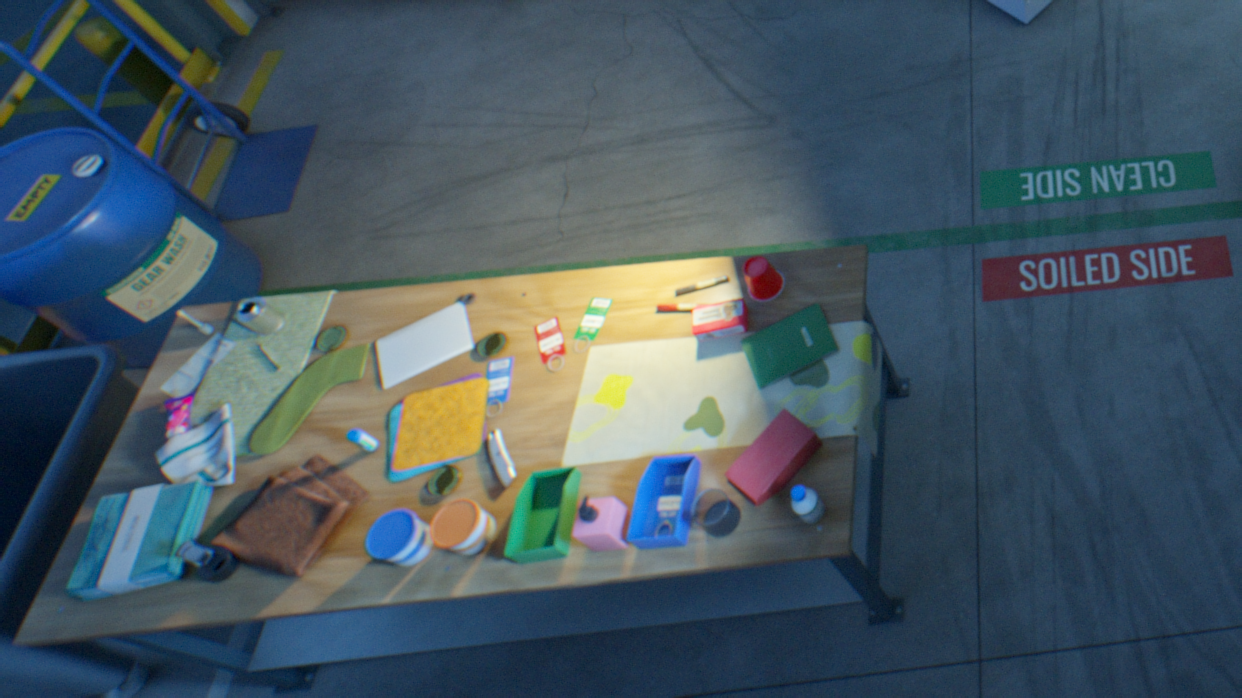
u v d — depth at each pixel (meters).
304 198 3.909
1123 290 3.738
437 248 3.786
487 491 2.430
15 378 2.791
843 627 3.021
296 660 2.723
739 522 2.401
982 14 4.577
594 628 2.792
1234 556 3.169
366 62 4.339
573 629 2.789
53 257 2.998
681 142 4.111
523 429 2.526
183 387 2.570
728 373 2.630
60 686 2.611
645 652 2.966
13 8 5.996
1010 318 3.660
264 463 2.457
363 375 2.603
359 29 4.455
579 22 4.504
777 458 2.424
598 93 4.259
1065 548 3.175
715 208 3.921
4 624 2.431
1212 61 4.430
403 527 2.288
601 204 3.921
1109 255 3.827
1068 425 3.420
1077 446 3.377
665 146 4.097
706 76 4.327
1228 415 3.452
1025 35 4.504
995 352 3.578
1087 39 4.496
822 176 4.023
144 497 2.342
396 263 3.743
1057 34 4.511
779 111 4.218
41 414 2.927
